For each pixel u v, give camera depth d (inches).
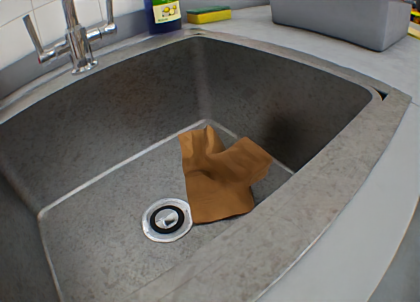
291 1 16.66
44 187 15.05
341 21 14.32
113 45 19.59
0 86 14.87
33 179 14.22
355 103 10.26
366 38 13.46
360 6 12.36
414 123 7.30
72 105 14.21
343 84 10.34
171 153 19.12
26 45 15.38
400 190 5.23
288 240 4.74
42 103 12.74
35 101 12.48
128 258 12.56
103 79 14.84
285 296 3.93
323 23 15.66
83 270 11.92
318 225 4.88
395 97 8.60
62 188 16.12
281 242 4.73
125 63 15.31
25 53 15.65
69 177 16.19
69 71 15.62
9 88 15.57
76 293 10.73
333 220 4.94
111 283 11.35
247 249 4.72
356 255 4.25
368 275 3.83
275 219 5.18
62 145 14.87
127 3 19.53
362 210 5.06
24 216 12.49
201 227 13.86
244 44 14.59
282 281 4.18
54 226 14.41
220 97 19.20
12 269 7.29
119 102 16.38
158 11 18.25
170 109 19.43
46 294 9.05
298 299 3.83
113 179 17.55
